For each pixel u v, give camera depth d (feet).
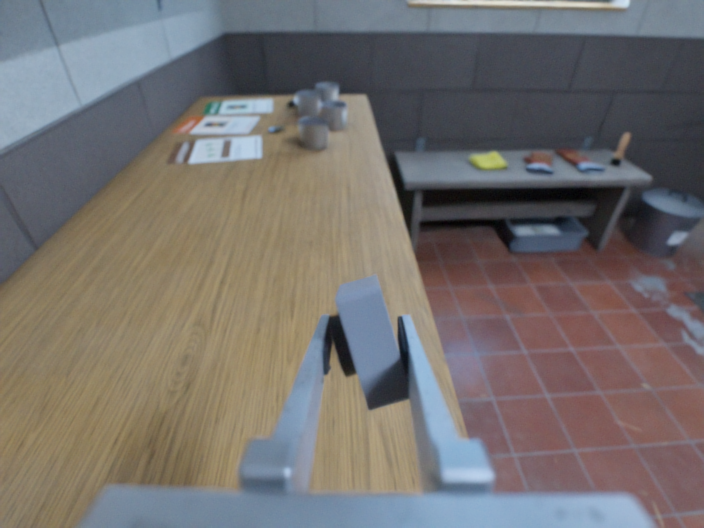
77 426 1.138
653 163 7.017
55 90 2.052
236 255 1.849
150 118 3.140
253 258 1.830
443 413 0.378
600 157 6.458
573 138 6.647
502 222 7.078
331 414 1.181
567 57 5.844
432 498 0.268
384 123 6.321
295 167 2.700
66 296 1.605
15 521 0.929
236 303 1.579
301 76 5.816
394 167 6.802
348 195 2.359
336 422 1.159
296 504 0.264
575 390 4.469
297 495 0.271
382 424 1.155
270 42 5.515
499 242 6.975
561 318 5.423
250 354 1.366
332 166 2.717
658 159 6.973
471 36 5.607
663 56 5.894
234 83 5.821
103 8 2.501
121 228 2.043
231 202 2.281
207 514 0.257
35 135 1.905
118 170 2.656
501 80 6.004
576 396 4.404
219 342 1.410
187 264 1.790
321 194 2.368
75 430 1.127
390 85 5.966
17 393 1.225
